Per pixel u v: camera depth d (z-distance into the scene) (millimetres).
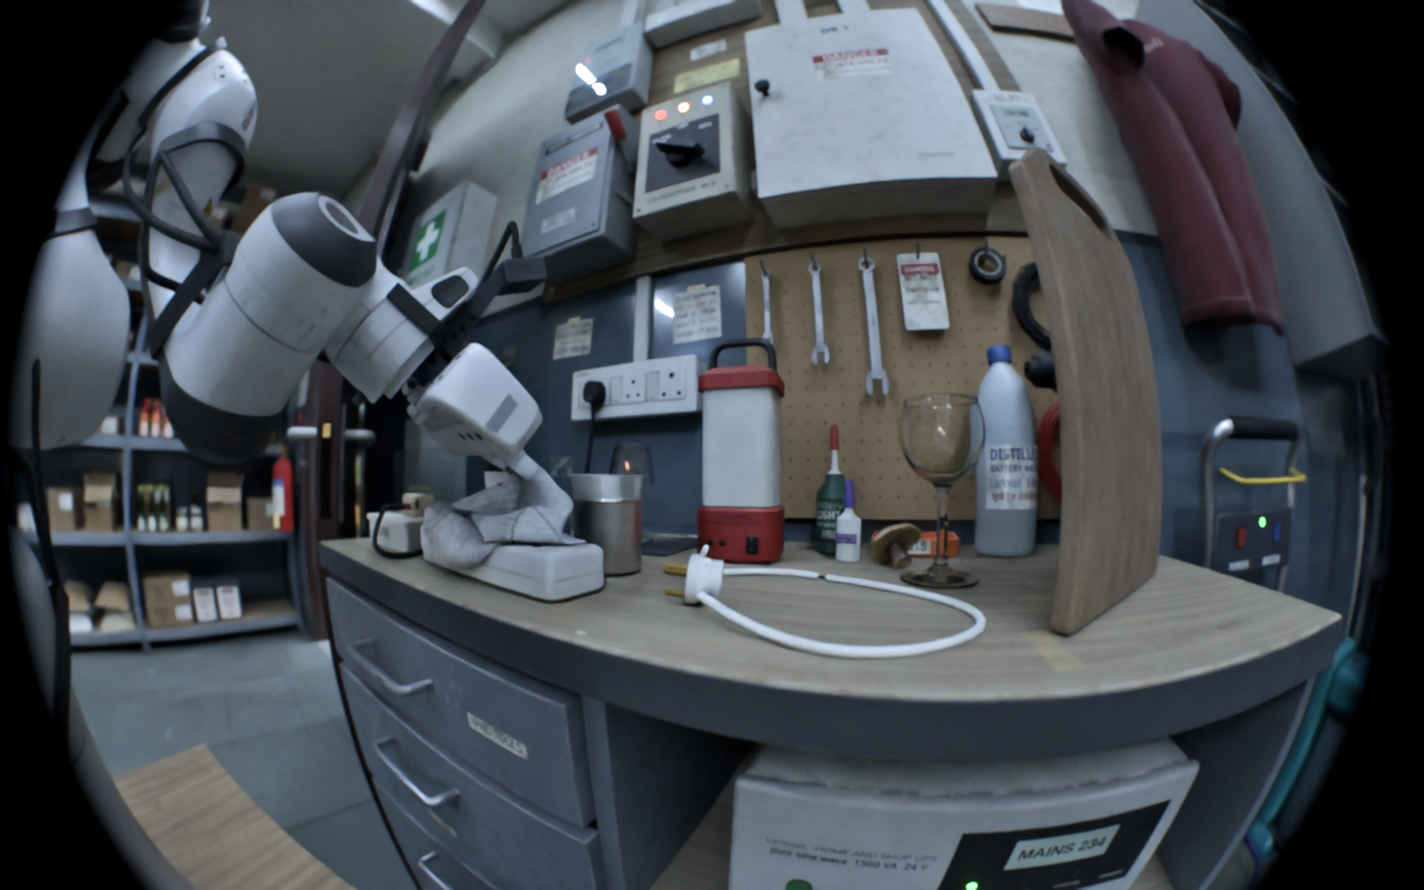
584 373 722
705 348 676
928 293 502
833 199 513
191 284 104
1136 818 109
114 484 640
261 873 75
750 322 629
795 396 598
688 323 690
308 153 1342
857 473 560
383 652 327
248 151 1017
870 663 184
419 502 446
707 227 640
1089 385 174
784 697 167
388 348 248
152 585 804
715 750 378
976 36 429
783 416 605
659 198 591
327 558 397
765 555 441
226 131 95
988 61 430
